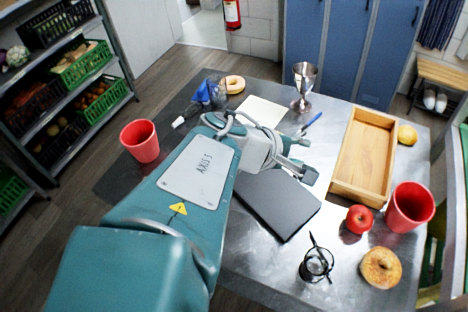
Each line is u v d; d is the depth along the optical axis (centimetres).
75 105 203.9
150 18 250.8
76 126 185.2
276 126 79.8
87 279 9.2
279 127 79.4
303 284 50.3
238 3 216.6
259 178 66.4
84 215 163.2
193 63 269.3
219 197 18.4
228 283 108.1
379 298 45.9
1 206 138.8
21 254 145.3
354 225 52.4
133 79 263.5
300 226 58.4
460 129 59.7
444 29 149.9
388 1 128.1
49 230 156.9
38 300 125.0
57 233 155.2
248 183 65.8
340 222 58.2
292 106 84.2
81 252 10.0
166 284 9.1
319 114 80.2
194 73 256.3
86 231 10.9
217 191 19.0
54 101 160.7
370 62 164.7
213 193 18.5
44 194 166.9
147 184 16.2
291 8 164.1
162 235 10.7
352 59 170.5
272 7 214.4
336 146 72.7
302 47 183.8
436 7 140.3
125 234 10.7
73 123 181.6
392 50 149.6
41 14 155.6
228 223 61.2
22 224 161.0
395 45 146.0
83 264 9.6
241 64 258.6
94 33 213.6
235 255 56.1
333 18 155.1
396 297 45.2
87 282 9.1
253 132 36.2
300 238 57.0
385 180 60.5
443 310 35.2
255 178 66.5
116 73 256.3
